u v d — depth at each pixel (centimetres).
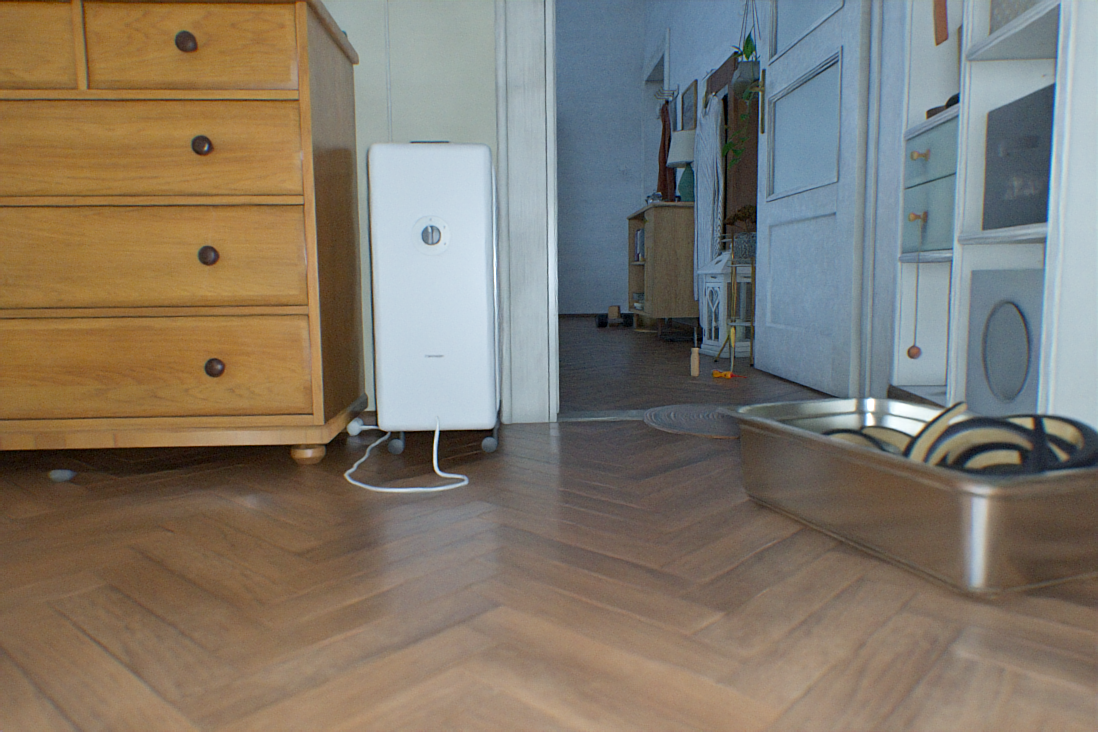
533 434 187.5
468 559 104.4
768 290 296.0
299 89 148.2
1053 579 90.5
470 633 82.6
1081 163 124.1
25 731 65.4
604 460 160.1
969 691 70.2
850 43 222.1
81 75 146.0
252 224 150.5
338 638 81.8
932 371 199.6
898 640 80.1
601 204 725.4
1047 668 74.1
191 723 66.4
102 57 145.9
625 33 709.9
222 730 65.3
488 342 153.7
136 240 149.8
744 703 68.6
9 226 148.4
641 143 717.2
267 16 146.6
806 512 114.1
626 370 314.0
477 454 166.9
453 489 139.2
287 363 153.7
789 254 276.0
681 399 238.4
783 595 91.6
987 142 156.8
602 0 705.8
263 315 153.8
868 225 214.3
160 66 146.6
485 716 67.0
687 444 174.5
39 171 147.6
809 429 136.2
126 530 118.1
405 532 115.8
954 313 164.1
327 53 163.2
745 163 379.7
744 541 110.4
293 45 147.7
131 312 151.1
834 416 137.9
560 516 122.8
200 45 146.6
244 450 173.1
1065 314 126.8
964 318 164.0
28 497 136.9
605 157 720.9
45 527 119.9
